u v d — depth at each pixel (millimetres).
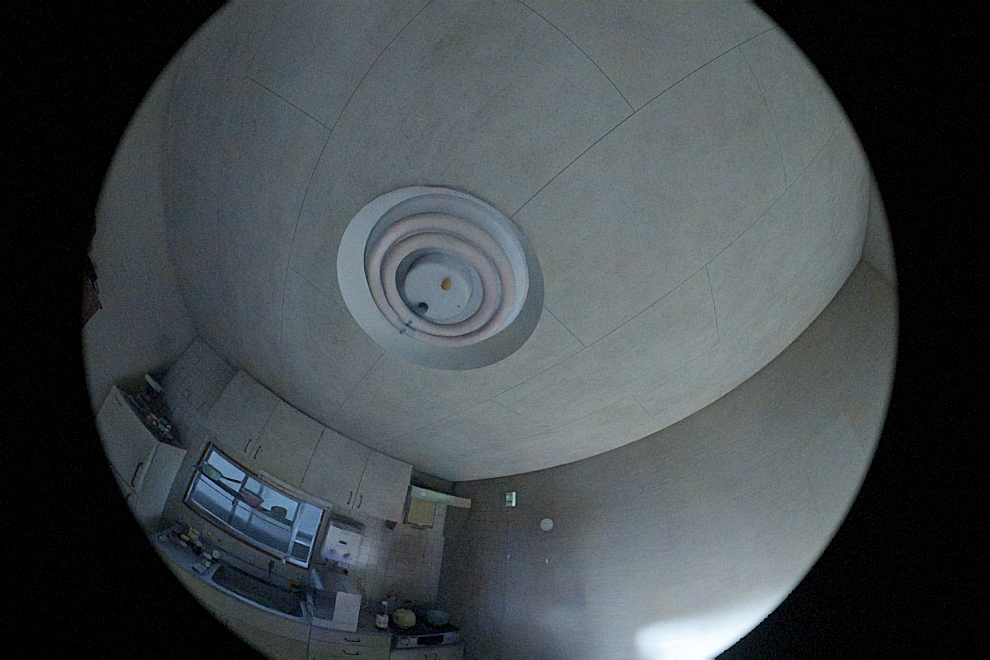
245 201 390
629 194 380
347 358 804
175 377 668
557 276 522
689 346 640
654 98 239
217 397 982
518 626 616
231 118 210
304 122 290
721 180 301
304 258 523
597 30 171
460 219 367
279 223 449
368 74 246
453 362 589
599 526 979
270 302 648
